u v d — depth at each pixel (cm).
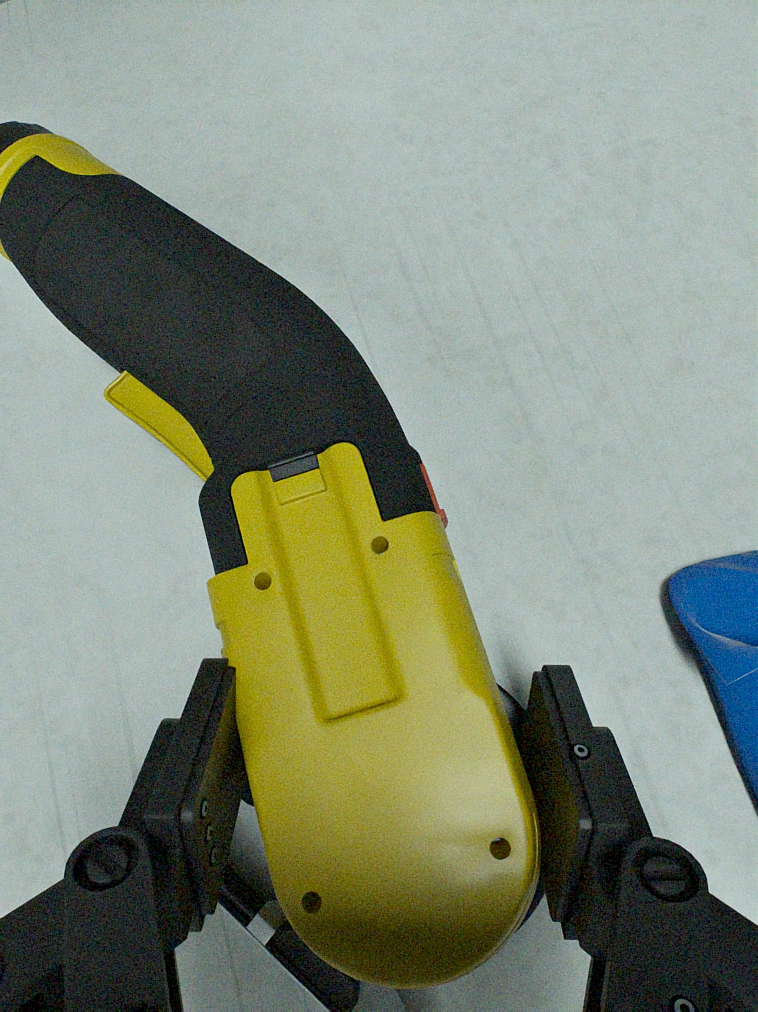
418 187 21.3
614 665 16.6
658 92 21.4
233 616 13.2
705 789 15.6
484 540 17.8
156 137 23.1
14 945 8.7
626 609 16.9
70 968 8.0
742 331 18.7
